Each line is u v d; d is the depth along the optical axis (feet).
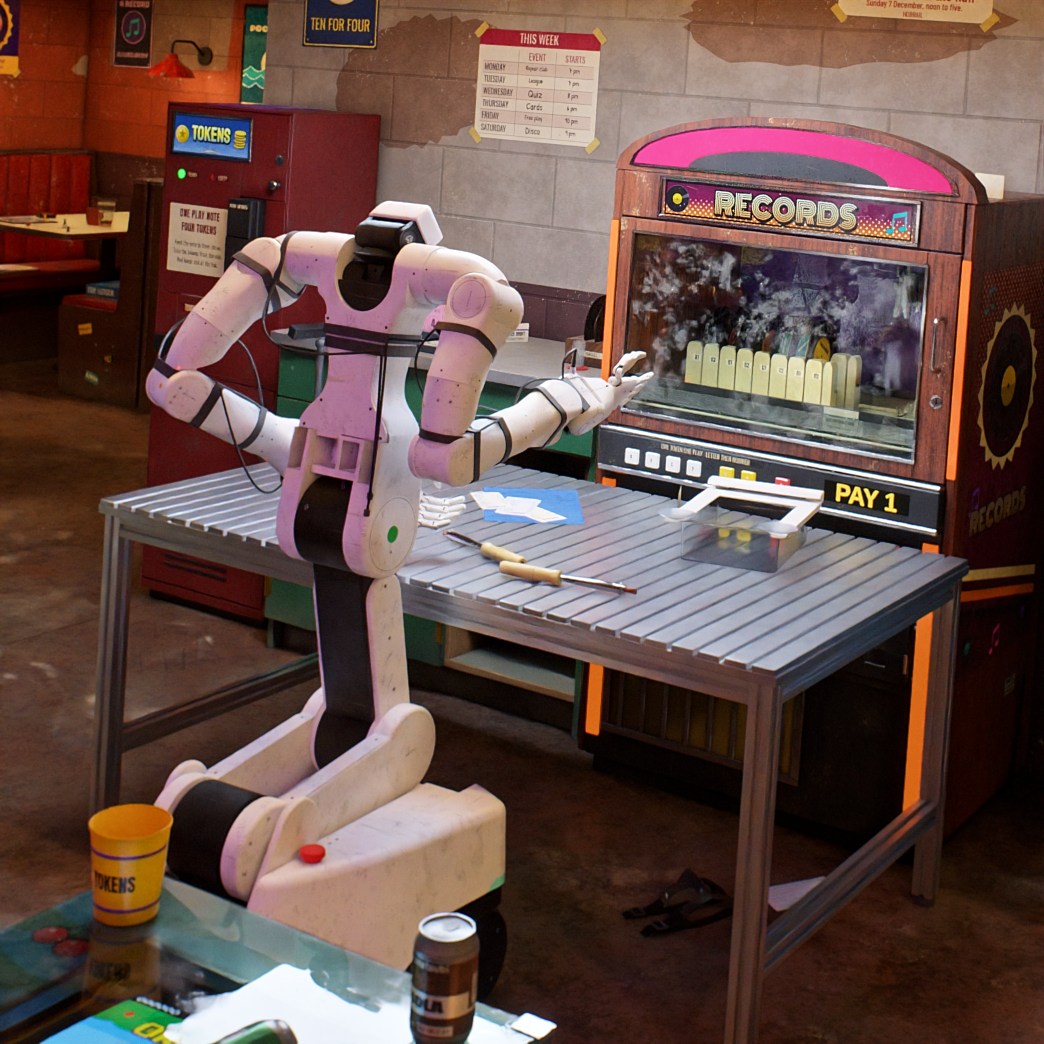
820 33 15.038
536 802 13.057
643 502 12.784
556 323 16.416
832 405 13.435
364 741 9.938
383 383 9.730
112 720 11.909
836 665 10.074
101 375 26.468
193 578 16.914
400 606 10.159
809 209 12.687
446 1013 5.694
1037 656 14.069
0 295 28.561
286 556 11.032
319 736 10.173
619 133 16.065
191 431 16.927
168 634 16.221
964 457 12.217
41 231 27.136
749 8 15.385
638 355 10.920
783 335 13.805
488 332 9.509
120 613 11.937
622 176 13.501
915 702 12.238
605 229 16.142
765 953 9.562
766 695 9.375
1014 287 12.836
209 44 30.582
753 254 15.181
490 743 14.134
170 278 17.070
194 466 16.907
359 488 9.713
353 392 9.896
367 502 9.642
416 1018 5.721
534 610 10.087
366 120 17.166
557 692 14.432
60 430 24.320
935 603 11.393
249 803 9.194
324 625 10.094
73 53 31.837
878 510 12.308
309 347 15.588
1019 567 13.449
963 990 10.730
